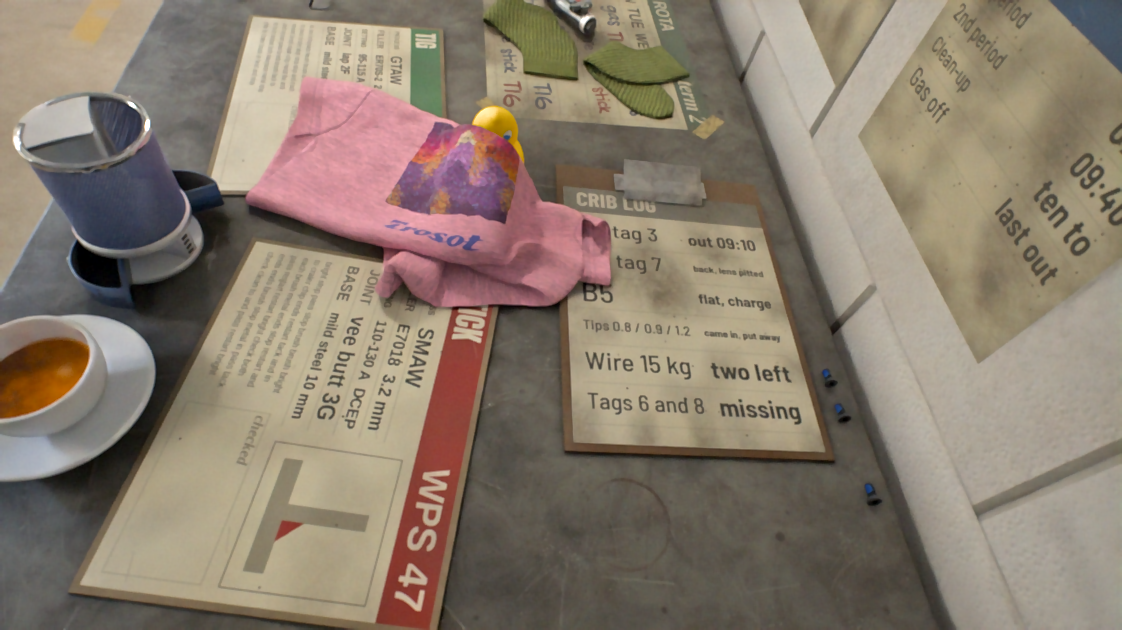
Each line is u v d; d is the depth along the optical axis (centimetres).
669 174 66.0
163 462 42.6
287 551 40.6
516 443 47.7
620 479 47.4
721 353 55.1
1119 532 34.8
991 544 42.9
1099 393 36.2
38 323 42.1
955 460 46.3
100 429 42.6
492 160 54.8
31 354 42.7
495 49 76.6
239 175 58.3
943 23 48.8
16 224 139.0
